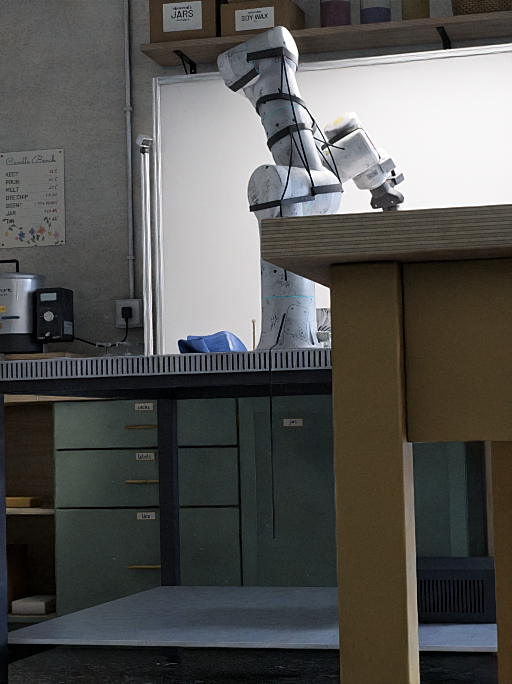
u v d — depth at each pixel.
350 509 1.079
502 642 2.197
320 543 4.847
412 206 4.632
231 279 4.787
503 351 1.076
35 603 5.152
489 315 1.080
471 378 1.080
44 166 5.682
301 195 3.442
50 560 5.586
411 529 1.097
